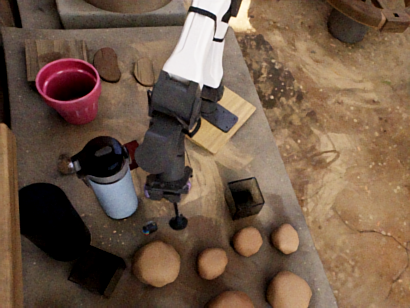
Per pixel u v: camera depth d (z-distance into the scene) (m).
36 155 0.818
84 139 0.869
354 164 2.074
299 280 0.785
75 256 0.724
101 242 0.771
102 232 0.781
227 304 0.703
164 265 0.722
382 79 2.497
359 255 1.807
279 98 2.148
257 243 0.812
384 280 1.780
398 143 2.249
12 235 0.271
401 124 2.337
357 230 1.872
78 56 0.926
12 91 0.875
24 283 0.695
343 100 2.293
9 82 0.885
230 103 1.026
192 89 0.561
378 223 1.926
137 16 1.201
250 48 2.277
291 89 2.209
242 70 1.116
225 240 0.847
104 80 0.956
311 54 2.416
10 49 0.928
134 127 0.921
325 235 1.807
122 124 0.916
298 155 1.996
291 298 0.760
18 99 0.870
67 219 0.599
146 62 1.011
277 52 2.335
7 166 0.290
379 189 2.039
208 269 0.757
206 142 0.943
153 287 0.757
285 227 0.850
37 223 0.687
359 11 2.057
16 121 0.842
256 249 0.817
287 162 1.953
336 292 1.683
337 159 2.057
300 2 2.656
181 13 1.251
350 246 1.817
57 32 0.994
